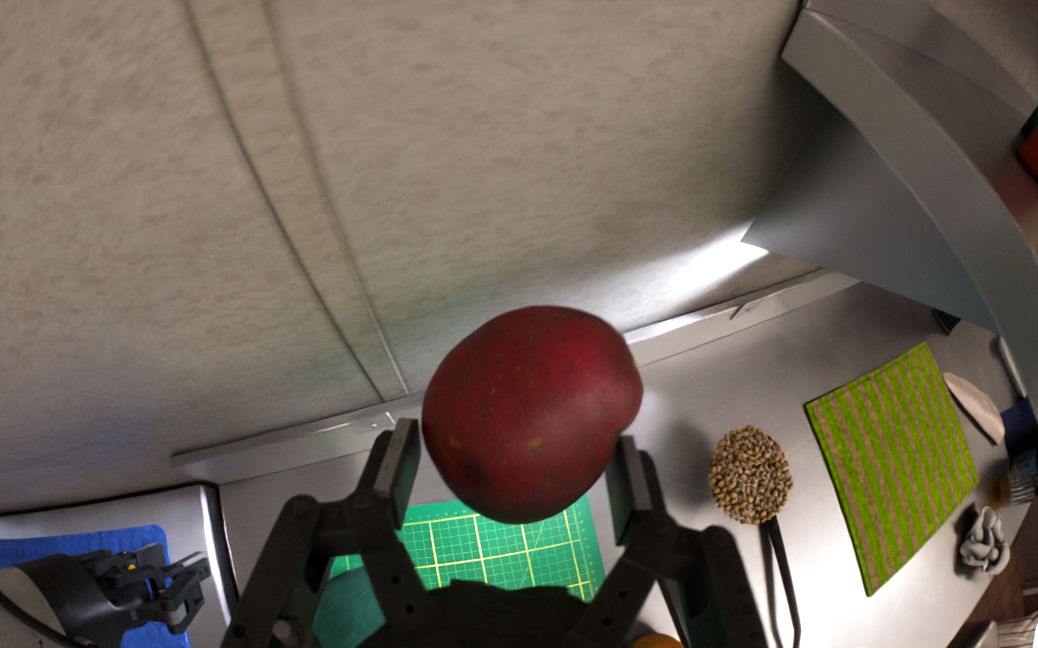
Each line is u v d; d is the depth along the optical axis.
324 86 0.136
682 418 0.524
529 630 0.088
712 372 0.559
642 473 0.137
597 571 0.428
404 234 0.225
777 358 0.576
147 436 0.305
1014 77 0.230
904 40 0.170
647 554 0.108
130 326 0.191
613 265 0.331
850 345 0.599
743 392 0.547
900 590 0.397
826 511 0.466
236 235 0.178
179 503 0.412
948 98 0.138
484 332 0.150
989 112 0.170
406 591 0.089
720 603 0.092
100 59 0.080
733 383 0.552
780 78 0.199
